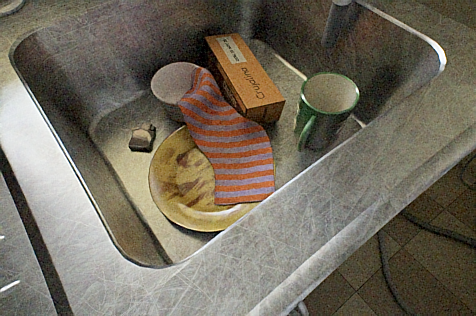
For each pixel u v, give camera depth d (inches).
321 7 18.49
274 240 9.76
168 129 20.24
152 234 16.41
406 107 12.53
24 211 10.65
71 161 11.67
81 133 18.13
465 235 44.23
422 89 13.00
